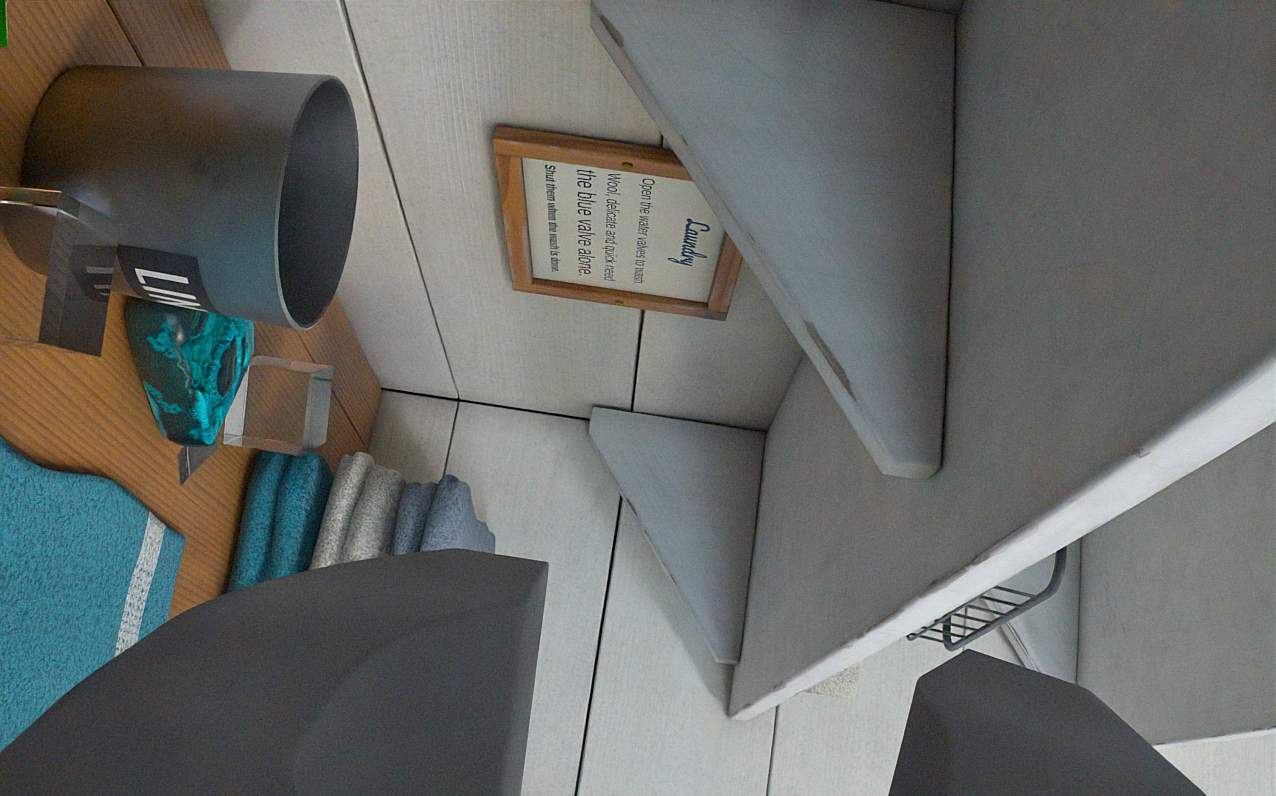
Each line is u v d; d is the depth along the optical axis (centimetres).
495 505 124.6
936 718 9.1
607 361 111.4
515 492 125.1
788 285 51.4
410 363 119.9
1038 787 7.9
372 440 126.8
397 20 65.5
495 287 99.0
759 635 102.4
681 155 55.2
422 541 84.3
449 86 71.2
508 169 77.1
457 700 10.1
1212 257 26.1
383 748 9.0
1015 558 40.7
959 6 57.0
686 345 104.3
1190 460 28.9
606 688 118.3
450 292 101.3
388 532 88.9
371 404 124.2
